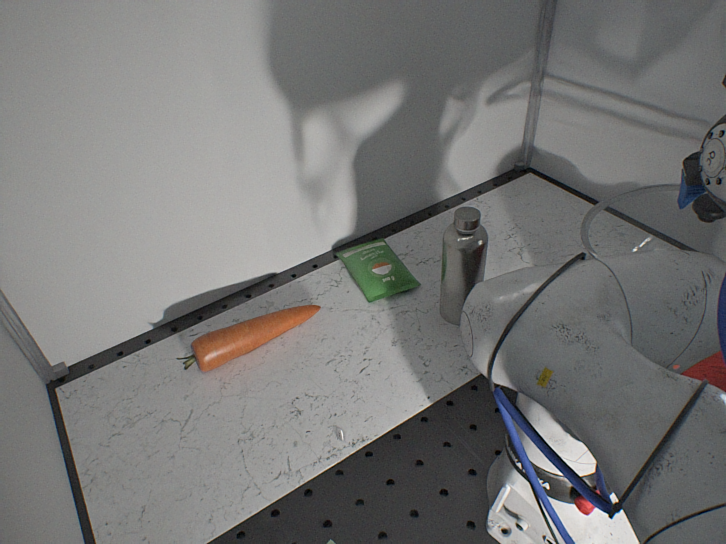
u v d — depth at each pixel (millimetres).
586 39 1092
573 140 1219
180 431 834
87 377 932
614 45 1047
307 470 769
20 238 798
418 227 1199
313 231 1106
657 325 452
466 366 891
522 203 1241
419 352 921
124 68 755
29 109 719
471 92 1144
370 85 995
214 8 779
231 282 1059
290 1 833
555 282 464
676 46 951
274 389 883
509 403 497
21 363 828
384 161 1112
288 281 1091
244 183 958
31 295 853
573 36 1114
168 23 756
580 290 457
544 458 585
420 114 1099
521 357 449
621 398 398
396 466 765
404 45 990
